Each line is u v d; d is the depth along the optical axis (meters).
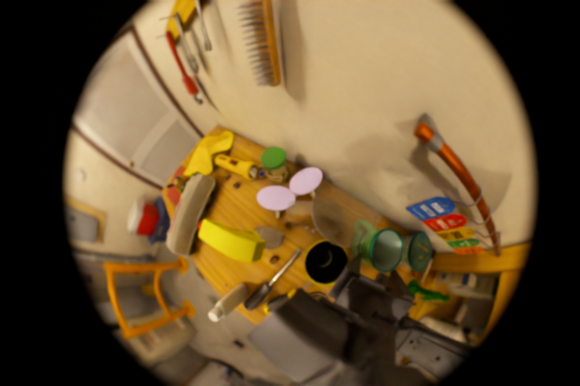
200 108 0.435
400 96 0.077
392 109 0.095
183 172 0.355
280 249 0.266
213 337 0.449
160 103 0.440
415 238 0.187
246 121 0.317
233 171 0.334
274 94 0.177
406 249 0.197
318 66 0.100
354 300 0.098
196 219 0.254
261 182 0.342
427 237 0.183
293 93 0.158
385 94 0.087
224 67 0.149
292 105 0.182
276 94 0.175
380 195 0.240
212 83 0.213
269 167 0.240
